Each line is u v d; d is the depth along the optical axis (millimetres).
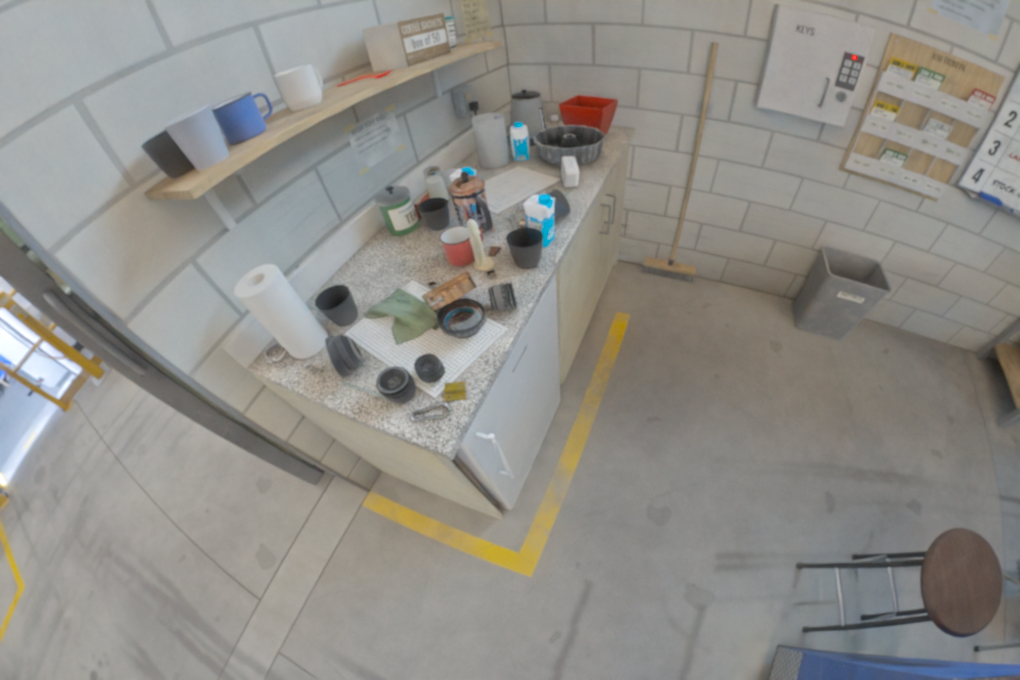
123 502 1378
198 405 891
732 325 1891
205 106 399
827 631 933
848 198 1382
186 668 892
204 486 1465
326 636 1065
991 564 504
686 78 1278
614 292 2099
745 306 1971
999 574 480
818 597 1025
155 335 574
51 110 268
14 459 1494
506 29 1328
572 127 1347
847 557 1097
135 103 391
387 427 679
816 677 634
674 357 1791
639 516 1333
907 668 448
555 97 1553
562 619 1110
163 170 448
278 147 711
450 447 648
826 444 1418
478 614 1135
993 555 517
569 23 1236
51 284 461
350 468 1309
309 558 1268
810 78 1004
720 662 943
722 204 1706
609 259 1927
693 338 1856
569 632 1078
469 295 889
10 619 763
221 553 1256
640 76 1343
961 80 741
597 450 1525
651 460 1475
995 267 1191
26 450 1553
